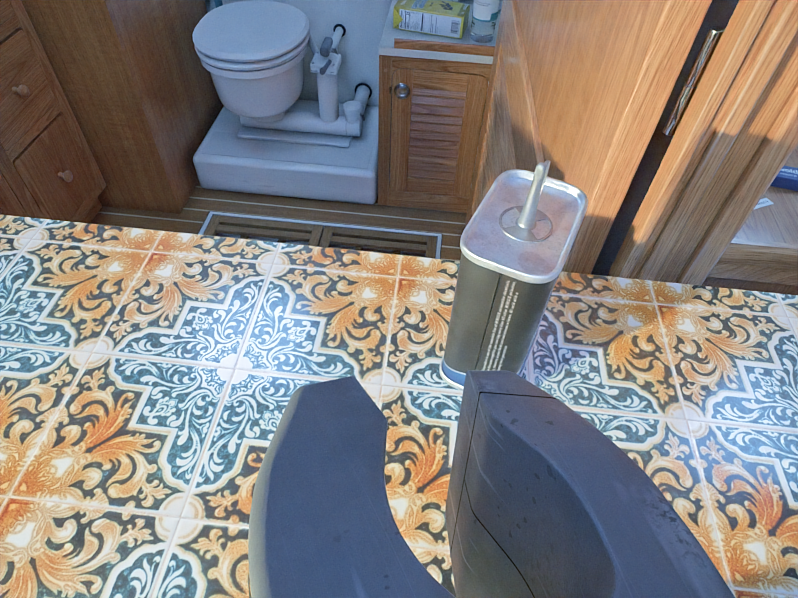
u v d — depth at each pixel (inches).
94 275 14.50
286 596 3.08
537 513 4.48
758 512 10.93
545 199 10.73
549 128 28.03
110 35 50.88
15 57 49.25
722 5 16.04
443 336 13.56
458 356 11.74
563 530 4.12
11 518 10.37
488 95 52.83
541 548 4.49
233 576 9.84
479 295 10.09
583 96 22.45
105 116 57.73
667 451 11.73
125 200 66.65
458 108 59.11
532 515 4.56
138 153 60.98
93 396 12.13
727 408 12.48
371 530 3.51
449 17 54.29
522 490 4.63
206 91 71.24
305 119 68.15
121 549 10.07
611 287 14.85
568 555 4.06
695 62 15.26
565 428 4.66
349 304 14.14
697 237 17.53
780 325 14.17
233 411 12.01
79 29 50.76
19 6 49.10
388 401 12.30
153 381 12.44
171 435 11.59
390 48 53.98
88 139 60.26
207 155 66.98
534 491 4.47
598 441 4.48
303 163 66.56
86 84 55.07
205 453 11.35
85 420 11.75
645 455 11.65
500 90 45.81
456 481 6.29
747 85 13.41
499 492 4.96
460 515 6.05
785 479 11.40
